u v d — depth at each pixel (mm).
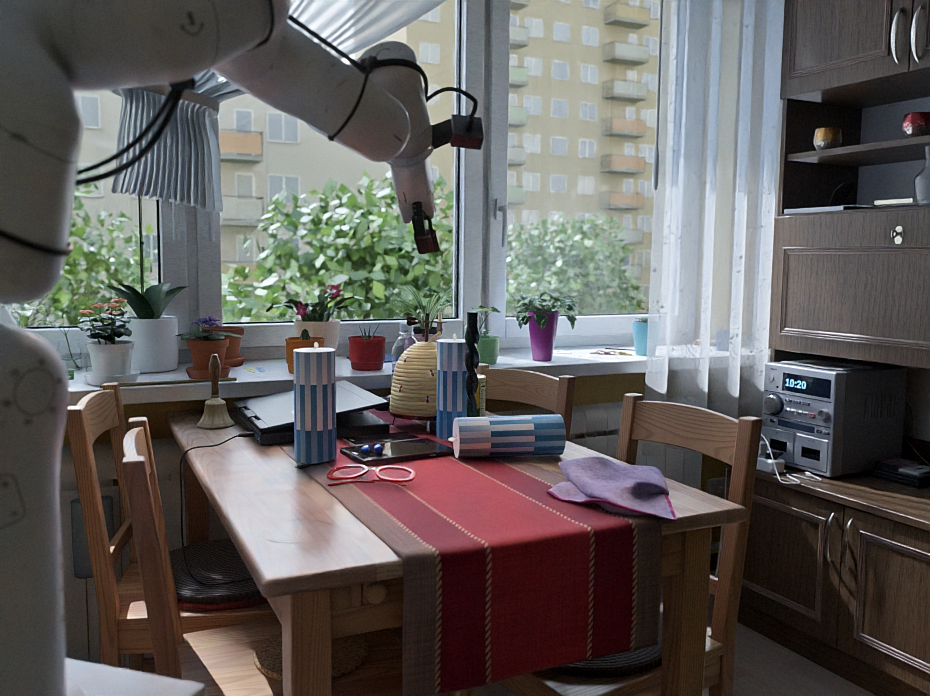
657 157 2373
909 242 2169
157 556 1126
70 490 1971
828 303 2402
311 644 1024
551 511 1230
